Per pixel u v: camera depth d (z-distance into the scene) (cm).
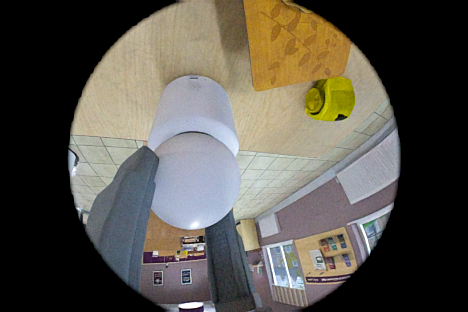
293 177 235.9
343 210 204.6
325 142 31.6
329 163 214.2
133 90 16.1
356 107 23.7
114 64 13.1
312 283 233.0
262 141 28.1
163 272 617.3
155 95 17.3
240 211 368.4
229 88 18.2
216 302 8.5
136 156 7.3
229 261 10.1
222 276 9.6
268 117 23.2
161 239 126.3
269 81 14.1
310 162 200.9
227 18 12.0
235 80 17.4
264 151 31.0
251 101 20.3
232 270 9.6
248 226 456.0
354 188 184.9
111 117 18.4
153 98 17.6
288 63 12.8
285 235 327.3
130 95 16.6
